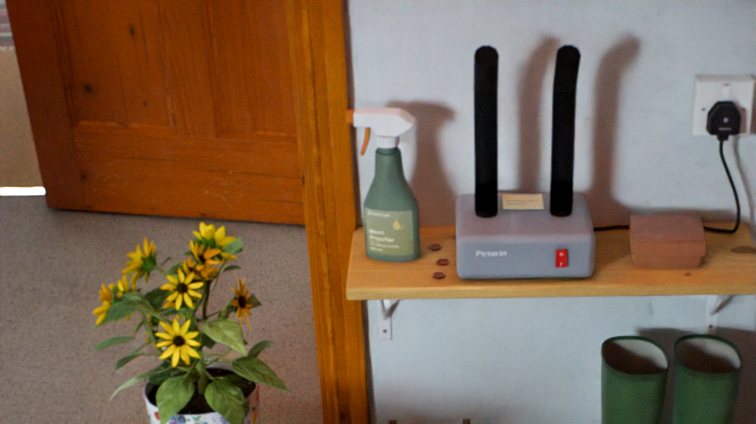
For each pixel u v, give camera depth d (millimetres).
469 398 2317
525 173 2088
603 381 2112
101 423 2645
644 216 2049
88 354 2859
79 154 3332
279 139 3248
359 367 2247
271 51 3135
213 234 2356
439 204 2110
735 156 2090
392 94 2005
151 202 3383
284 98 3197
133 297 2197
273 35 3113
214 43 3139
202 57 3152
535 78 2003
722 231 2113
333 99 1984
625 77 2009
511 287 1963
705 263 2029
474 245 1931
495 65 1809
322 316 2196
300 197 3325
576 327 2248
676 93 2028
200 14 3094
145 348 2882
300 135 2084
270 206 3349
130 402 2708
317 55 1953
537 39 1970
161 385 2286
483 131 1902
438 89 2005
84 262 3205
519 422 2350
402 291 1956
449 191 2098
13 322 2966
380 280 1972
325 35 1931
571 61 1810
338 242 2123
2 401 2705
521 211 1998
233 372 2468
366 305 2204
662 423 2367
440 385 2299
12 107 4020
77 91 3252
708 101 2002
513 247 1936
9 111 3994
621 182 2105
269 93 3194
